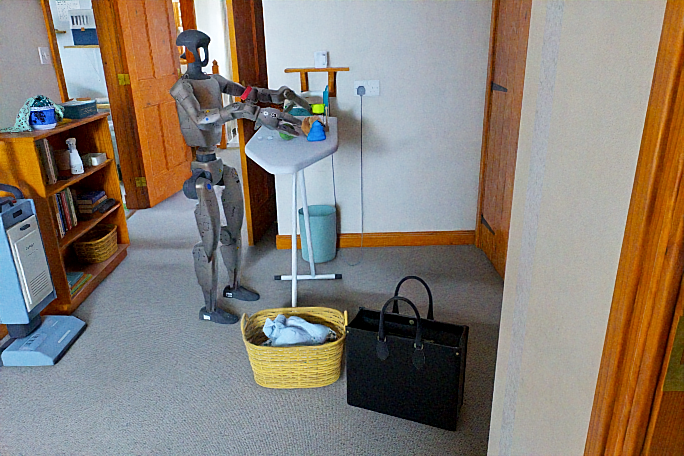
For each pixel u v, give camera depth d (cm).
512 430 91.5
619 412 53.2
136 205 413.8
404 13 283.9
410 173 315.9
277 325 201.4
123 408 190.1
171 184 447.6
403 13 283.9
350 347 180.1
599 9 57.8
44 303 224.4
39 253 218.8
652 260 46.9
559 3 68.1
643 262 48.3
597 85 58.6
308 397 193.7
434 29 287.0
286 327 199.2
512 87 256.9
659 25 47.1
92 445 173.0
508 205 267.5
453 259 309.8
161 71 426.4
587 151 61.4
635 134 51.4
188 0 565.6
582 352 63.9
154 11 412.3
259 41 330.0
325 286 279.8
